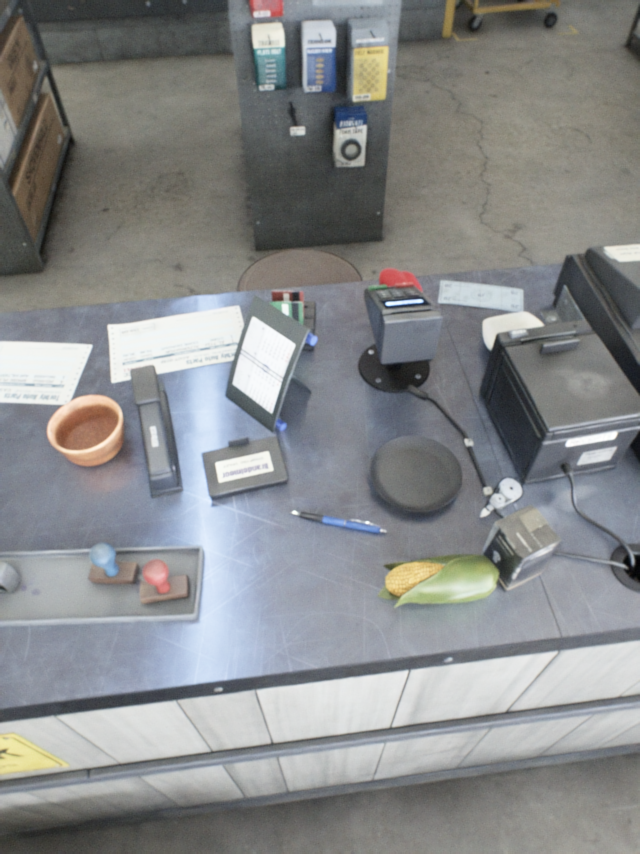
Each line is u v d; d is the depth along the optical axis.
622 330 0.938
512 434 0.906
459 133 3.601
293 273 1.686
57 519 0.875
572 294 1.067
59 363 1.067
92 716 0.779
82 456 0.891
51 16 4.051
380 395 1.012
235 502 0.888
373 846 1.456
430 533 0.853
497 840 1.460
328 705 0.874
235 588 0.806
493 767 1.477
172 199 3.207
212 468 0.906
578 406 0.816
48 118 3.188
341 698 0.853
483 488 0.889
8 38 2.805
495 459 0.929
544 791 1.521
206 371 1.052
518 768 1.540
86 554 0.834
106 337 1.108
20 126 2.781
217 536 0.854
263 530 0.859
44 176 3.033
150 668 0.744
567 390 0.834
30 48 3.058
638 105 3.787
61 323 1.133
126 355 1.077
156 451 0.879
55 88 3.360
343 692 0.831
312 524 0.864
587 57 4.242
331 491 0.898
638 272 0.951
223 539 0.851
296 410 0.995
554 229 2.992
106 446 0.896
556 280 1.190
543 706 1.046
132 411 0.999
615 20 4.655
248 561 0.830
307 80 2.236
